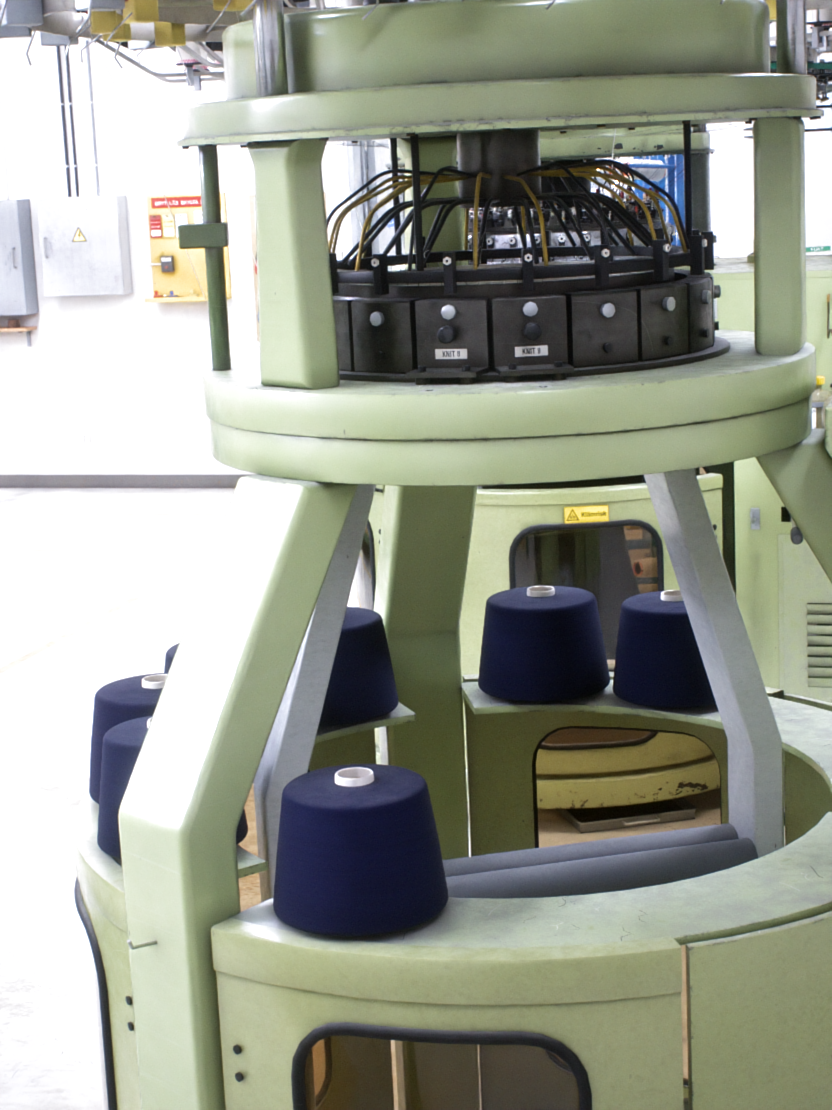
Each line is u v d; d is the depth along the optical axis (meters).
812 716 3.127
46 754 6.572
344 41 2.354
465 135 2.640
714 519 5.536
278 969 2.322
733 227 10.665
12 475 12.138
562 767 5.542
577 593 3.313
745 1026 2.295
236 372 2.677
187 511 11.047
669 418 2.370
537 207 2.473
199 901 2.373
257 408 2.482
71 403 11.945
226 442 2.584
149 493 11.715
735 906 2.368
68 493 11.853
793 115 2.428
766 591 5.573
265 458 2.497
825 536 2.590
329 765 3.397
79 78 11.517
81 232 11.554
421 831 2.327
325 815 2.291
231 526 2.483
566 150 5.380
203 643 2.439
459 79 2.314
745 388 2.429
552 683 3.230
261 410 2.477
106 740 2.606
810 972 2.322
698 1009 2.272
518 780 3.484
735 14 2.431
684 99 2.308
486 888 2.800
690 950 2.255
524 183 2.522
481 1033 2.254
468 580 5.509
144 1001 2.462
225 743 2.374
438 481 2.365
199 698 2.408
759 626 5.598
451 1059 3.519
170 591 8.994
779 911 2.346
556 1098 3.600
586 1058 2.261
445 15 2.303
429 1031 2.265
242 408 2.511
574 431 2.339
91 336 11.822
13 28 2.587
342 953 2.280
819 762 2.896
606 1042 2.259
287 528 2.414
